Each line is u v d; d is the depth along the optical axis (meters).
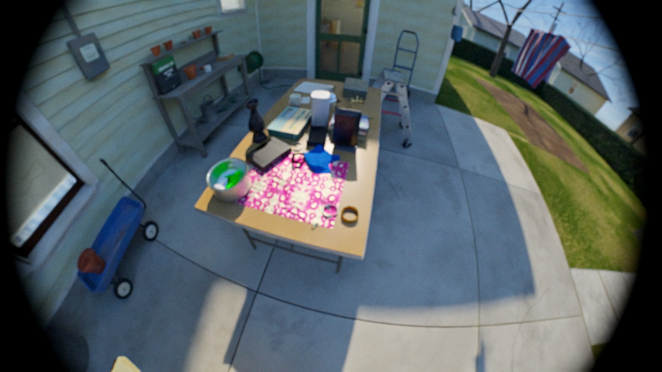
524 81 7.113
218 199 0.802
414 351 0.955
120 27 0.801
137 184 1.522
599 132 3.399
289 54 3.158
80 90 0.701
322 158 1.001
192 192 1.735
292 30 2.782
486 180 1.995
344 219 0.770
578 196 1.875
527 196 1.852
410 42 2.507
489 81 5.532
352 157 1.018
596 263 1.075
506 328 0.934
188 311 1.044
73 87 0.641
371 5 2.211
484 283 1.223
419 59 2.676
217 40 1.975
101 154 1.038
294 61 3.253
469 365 0.815
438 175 2.000
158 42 1.250
